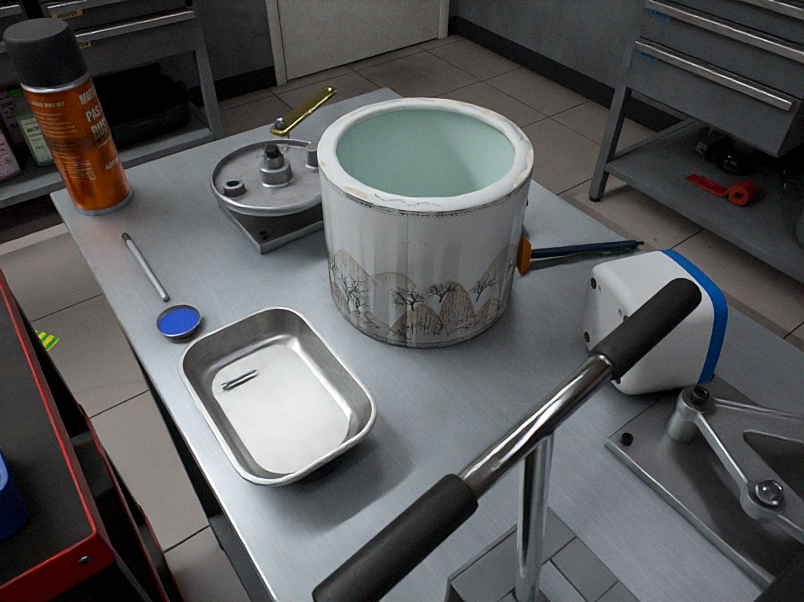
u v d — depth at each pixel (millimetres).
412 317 540
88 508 497
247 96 2886
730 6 1619
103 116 669
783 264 1788
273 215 635
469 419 513
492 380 543
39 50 584
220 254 664
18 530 525
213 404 503
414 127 606
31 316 1842
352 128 572
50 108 621
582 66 2846
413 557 177
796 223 1923
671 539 440
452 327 553
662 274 494
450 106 579
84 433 977
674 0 1733
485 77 3054
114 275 638
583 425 509
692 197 2021
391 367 553
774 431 451
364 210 477
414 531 179
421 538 178
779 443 487
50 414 561
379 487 468
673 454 479
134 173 777
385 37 3192
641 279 491
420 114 597
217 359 536
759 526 437
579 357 563
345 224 504
